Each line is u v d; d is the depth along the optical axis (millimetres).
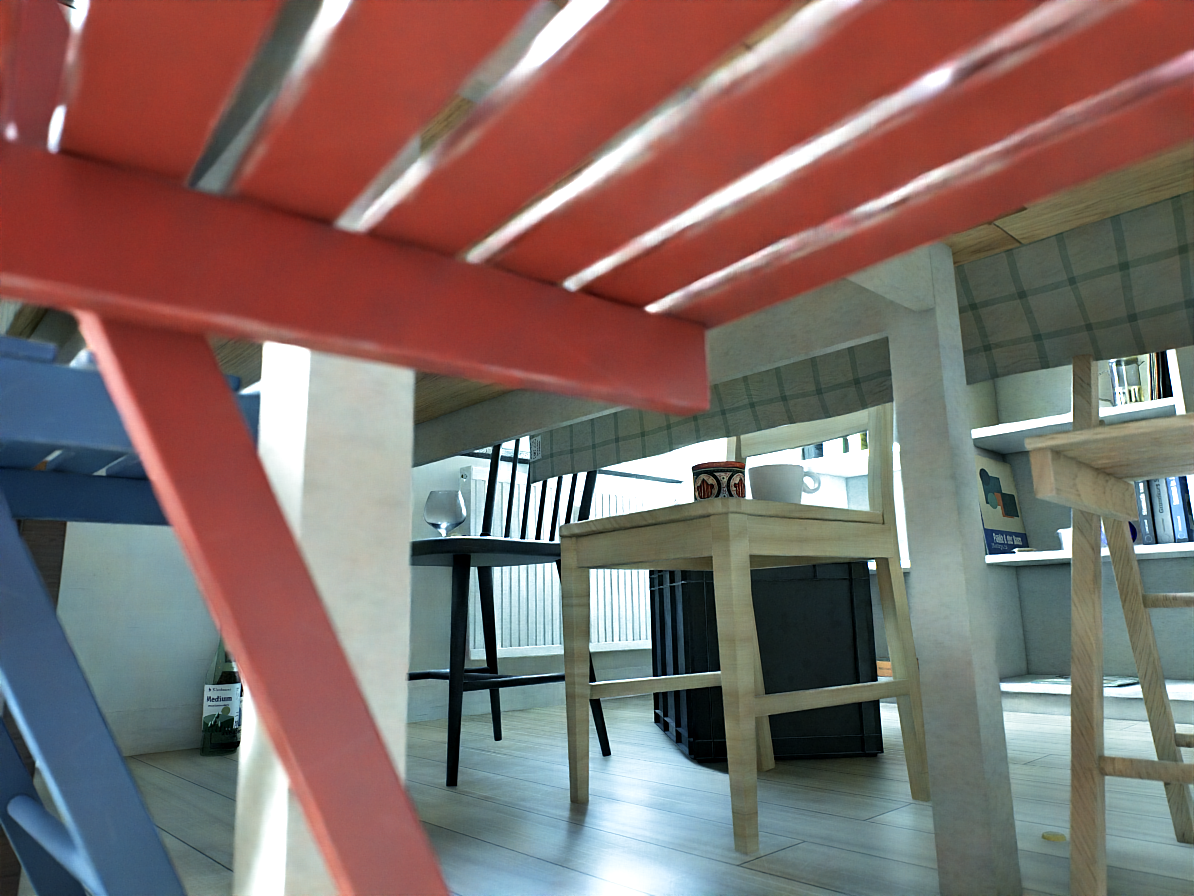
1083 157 255
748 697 1067
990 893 818
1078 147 250
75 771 392
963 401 943
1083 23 197
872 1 189
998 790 850
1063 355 1020
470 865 1007
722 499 1103
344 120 228
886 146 247
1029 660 2605
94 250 239
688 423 1404
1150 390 2159
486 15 189
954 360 943
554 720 2359
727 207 287
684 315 384
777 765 1606
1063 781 1406
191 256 256
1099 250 944
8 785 696
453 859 1033
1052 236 982
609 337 356
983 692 862
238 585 267
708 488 1371
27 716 382
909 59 208
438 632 2507
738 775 1047
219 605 267
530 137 238
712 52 204
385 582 421
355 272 288
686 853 1037
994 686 882
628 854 1038
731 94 222
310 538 398
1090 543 874
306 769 270
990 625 898
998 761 860
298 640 275
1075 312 995
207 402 270
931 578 899
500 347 321
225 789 1494
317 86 213
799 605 1718
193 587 2059
